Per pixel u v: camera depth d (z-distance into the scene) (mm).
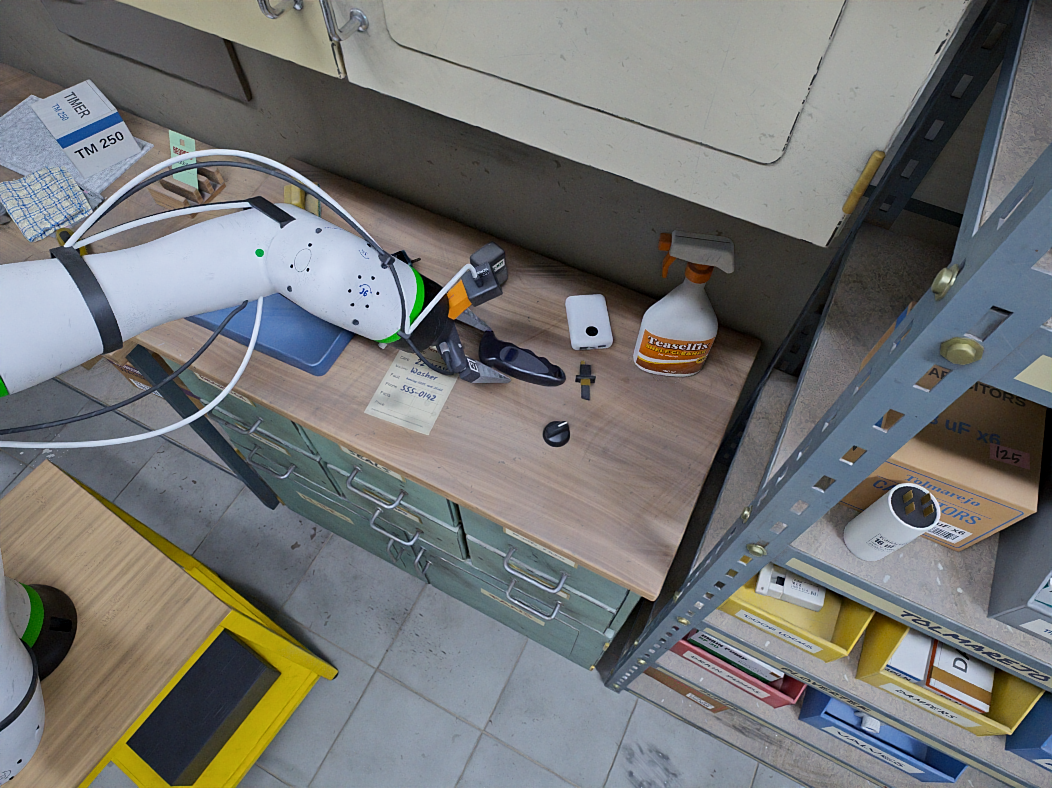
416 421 983
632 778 1556
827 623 885
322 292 716
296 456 1246
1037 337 315
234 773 1445
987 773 838
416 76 569
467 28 503
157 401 1807
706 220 934
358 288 732
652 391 1008
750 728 1499
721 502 973
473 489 931
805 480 501
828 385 688
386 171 1185
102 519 1104
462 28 506
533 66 503
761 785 1548
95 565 1066
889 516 533
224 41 1091
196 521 1866
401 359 1037
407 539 1374
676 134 491
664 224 977
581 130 532
